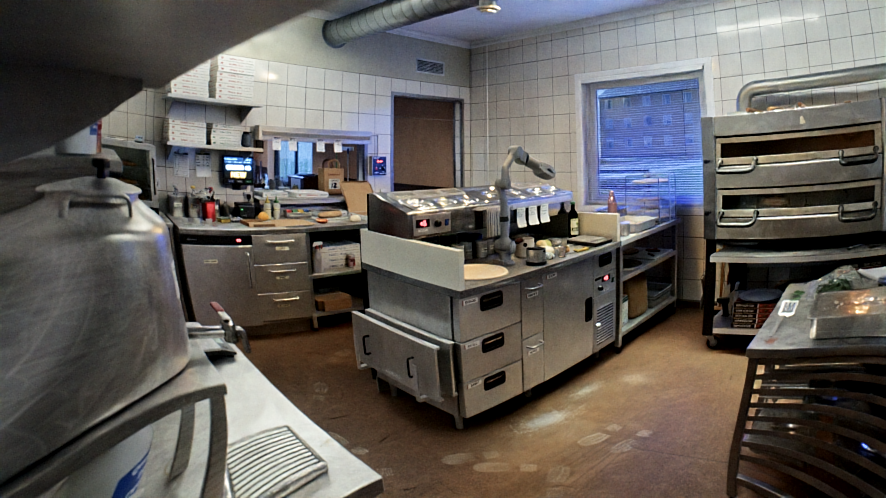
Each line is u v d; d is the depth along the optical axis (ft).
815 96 11.873
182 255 8.492
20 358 1.173
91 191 1.369
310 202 13.404
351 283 14.389
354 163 24.618
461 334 6.773
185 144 10.021
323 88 14.806
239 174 11.955
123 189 1.598
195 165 11.113
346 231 14.645
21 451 1.175
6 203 1.706
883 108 8.118
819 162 8.880
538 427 6.837
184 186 10.704
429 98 18.185
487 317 7.248
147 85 1.413
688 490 4.402
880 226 7.749
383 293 7.988
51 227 1.260
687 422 6.407
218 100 10.960
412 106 22.102
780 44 12.679
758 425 4.629
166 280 1.608
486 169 18.821
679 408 7.032
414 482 4.748
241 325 9.140
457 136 19.376
